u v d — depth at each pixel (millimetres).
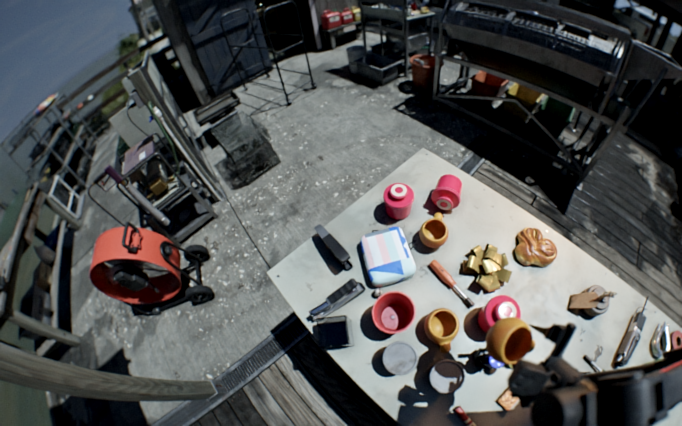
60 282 1311
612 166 2056
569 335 272
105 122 3366
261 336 1288
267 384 1093
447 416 436
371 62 3398
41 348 642
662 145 2283
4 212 820
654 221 1554
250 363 1214
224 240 1750
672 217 1536
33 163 1416
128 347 1091
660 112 2934
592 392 163
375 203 875
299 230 1797
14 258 643
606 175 1976
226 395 1017
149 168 1422
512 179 2014
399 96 2964
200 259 1534
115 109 3690
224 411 946
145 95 1127
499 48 1838
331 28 3987
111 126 3598
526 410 411
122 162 1418
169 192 1489
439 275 676
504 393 446
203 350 1188
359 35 4724
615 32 1093
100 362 940
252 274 1567
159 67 3091
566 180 1968
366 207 866
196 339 1231
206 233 1794
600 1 3496
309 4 3619
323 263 735
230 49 2912
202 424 861
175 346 1174
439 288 666
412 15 2759
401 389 493
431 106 2767
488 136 2402
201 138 2716
